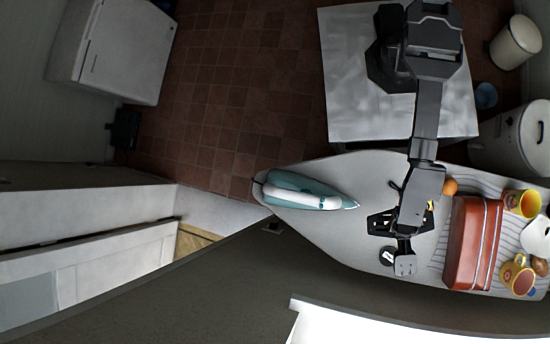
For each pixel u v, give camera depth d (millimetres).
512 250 592
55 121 1616
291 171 812
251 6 1820
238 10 1854
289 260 887
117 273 1445
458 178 660
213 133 1901
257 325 485
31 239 917
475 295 732
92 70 1381
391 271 719
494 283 607
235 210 1835
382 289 747
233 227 1839
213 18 1923
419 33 345
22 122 1358
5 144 1262
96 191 1266
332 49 798
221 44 1894
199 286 593
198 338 408
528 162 768
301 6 1697
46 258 951
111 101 2088
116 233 1415
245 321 492
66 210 1097
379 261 731
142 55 1736
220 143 1882
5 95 1187
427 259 685
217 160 1888
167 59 1995
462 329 514
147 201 1683
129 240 1494
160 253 1849
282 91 1742
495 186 620
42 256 930
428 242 686
